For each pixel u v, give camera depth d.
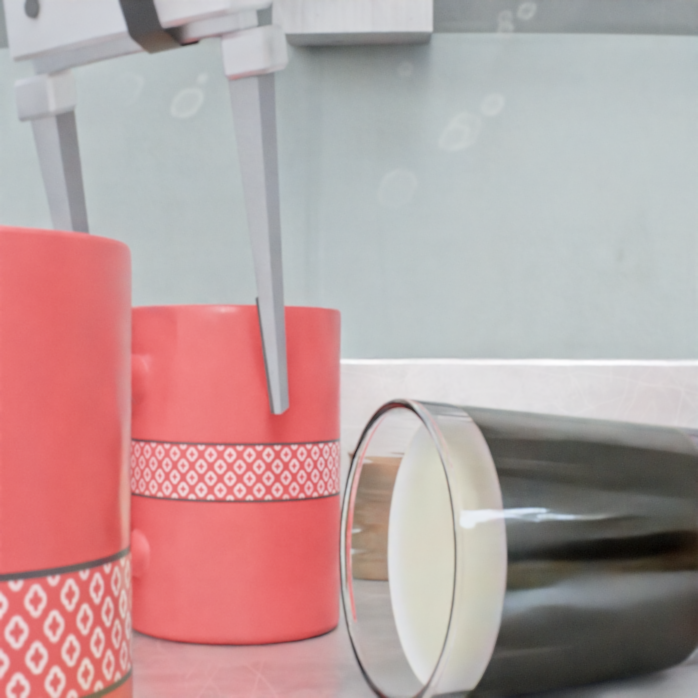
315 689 0.402
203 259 0.761
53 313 0.184
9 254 0.178
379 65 0.752
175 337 0.464
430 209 0.749
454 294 0.747
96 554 0.193
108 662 0.196
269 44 0.427
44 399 0.183
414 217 0.750
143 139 0.765
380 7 0.707
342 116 0.754
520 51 0.744
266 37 0.425
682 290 0.735
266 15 0.758
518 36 0.744
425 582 0.399
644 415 0.713
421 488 0.403
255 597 0.462
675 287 0.735
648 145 0.737
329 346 0.483
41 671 0.182
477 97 0.746
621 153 0.738
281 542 0.465
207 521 0.460
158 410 0.467
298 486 0.470
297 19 0.711
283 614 0.466
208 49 0.762
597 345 0.739
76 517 0.188
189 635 0.462
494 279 0.745
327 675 0.421
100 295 0.194
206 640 0.461
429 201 0.749
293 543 0.468
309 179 0.756
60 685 0.185
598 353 0.739
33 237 0.181
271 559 0.464
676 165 0.735
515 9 0.745
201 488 0.461
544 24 0.743
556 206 0.742
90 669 0.191
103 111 0.768
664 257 0.736
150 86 0.765
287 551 0.467
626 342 0.738
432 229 0.749
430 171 0.749
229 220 0.760
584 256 0.740
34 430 0.181
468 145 0.747
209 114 0.761
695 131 0.734
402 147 0.750
